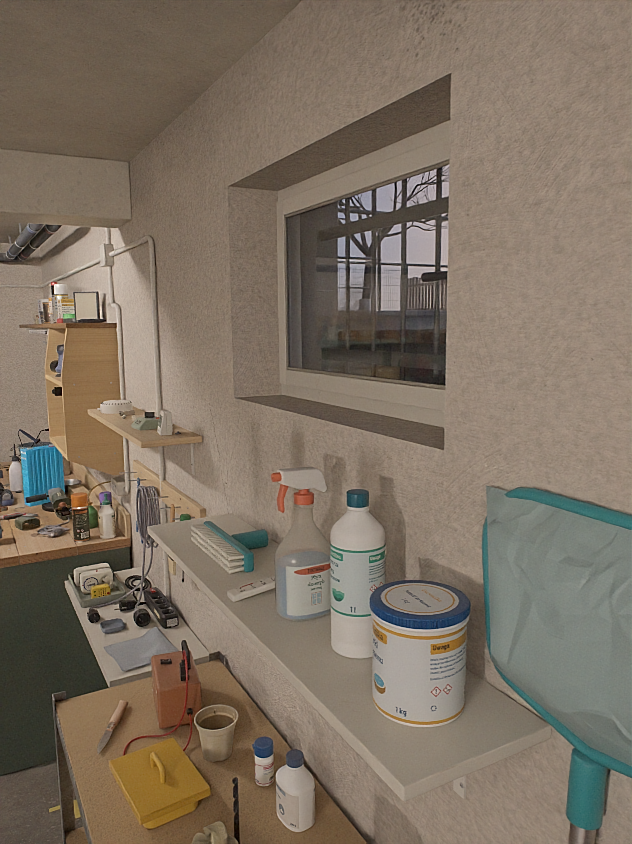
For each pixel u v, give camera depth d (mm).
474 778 930
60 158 2217
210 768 1382
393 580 1070
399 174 1151
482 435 860
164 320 2100
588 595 651
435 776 708
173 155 1888
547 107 728
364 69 1028
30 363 4752
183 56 1420
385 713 808
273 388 1675
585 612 654
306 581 1061
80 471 3712
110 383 2659
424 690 780
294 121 1240
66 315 3071
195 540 1453
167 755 1347
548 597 695
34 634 2638
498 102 791
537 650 710
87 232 3103
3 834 2338
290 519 1394
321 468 1255
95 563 2720
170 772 1296
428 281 1044
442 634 773
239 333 1612
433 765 722
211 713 1458
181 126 1808
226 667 1836
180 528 1570
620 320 670
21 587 2592
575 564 679
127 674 1834
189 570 1309
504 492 816
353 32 1046
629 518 663
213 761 1401
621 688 621
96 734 1501
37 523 2932
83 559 2694
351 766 1245
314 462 1278
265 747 1313
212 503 1830
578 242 707
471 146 836
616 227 665
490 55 796
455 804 973
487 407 848
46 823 2388
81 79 1547
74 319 2906
